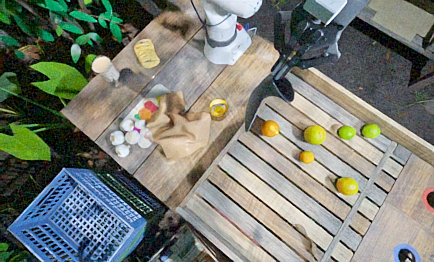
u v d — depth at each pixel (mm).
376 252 777
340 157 861
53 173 1577
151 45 924
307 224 799
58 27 1122
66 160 1596
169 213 1552
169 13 991
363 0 262
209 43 832
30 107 1606
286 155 862
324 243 784
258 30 1926
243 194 825
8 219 1508
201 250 1409
